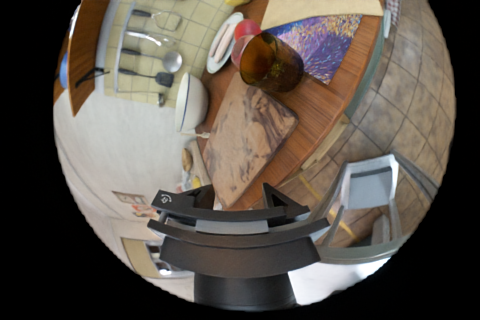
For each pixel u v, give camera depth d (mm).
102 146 372
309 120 177
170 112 642
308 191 915
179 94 546
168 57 466
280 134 192
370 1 86
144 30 331
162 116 622
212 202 90
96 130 314
